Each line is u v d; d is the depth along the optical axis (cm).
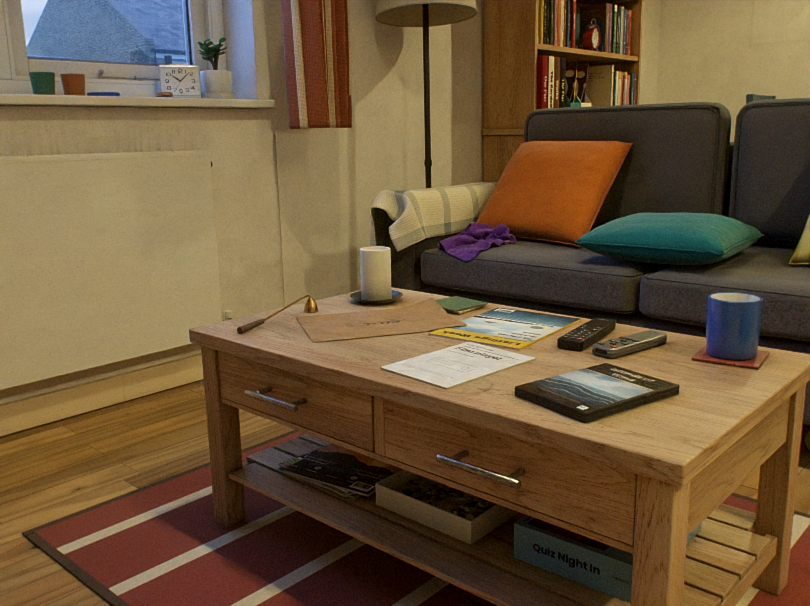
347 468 153.5
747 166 226.7
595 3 398.2
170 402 234.4
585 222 233.5
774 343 177.1
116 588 137.1
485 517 128.7
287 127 269.7
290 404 130.1
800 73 423.7
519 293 218.4
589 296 203.5
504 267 220.4
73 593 136.7
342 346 136.9
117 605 132.2
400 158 314.5
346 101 246.8
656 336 132.8
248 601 132.5
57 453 197.9
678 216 198.8
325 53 235.7
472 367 122.1
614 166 242.0
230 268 259.5
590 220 234.9
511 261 220.3
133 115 227.0
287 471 152.7
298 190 277.0
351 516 136.7
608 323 141.9
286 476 154.6
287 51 238.0
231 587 136.7
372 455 124.6
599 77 384.2
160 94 232.0
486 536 129.0
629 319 201.6
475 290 229.9
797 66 424.1
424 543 127.2
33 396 215.3
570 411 100.6
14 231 199.1
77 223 211.1
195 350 253.3
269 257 271.1
